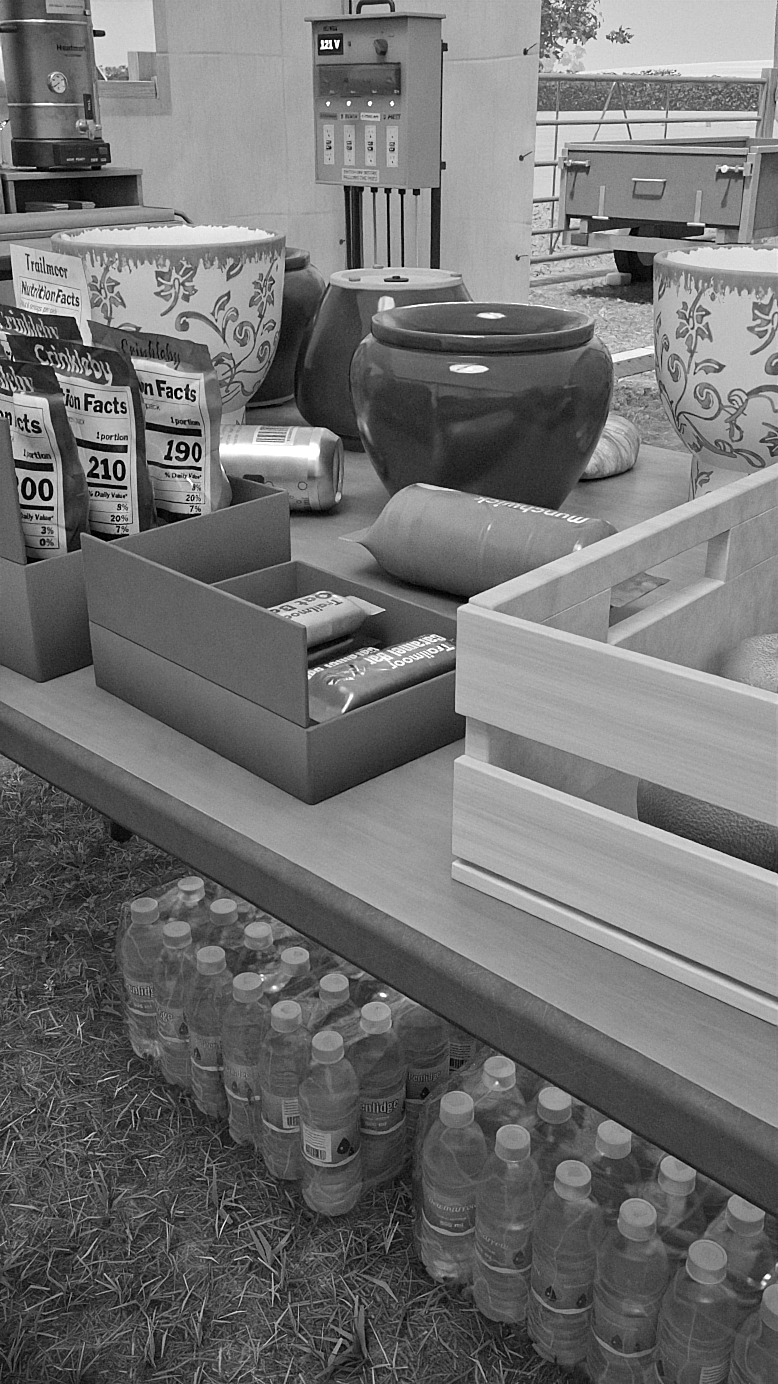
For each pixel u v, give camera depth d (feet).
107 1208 4.330
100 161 10.620
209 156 13.093
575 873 1.626
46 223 10.054
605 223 23.709
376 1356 3.797
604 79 25.376
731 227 21.437
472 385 2.871
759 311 2.854
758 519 2.148
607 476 3.693
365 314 3.789
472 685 1.638
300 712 1.908
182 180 12.939
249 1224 4.285
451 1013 1.635
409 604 2.395
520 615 1.660
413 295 3.786
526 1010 1.541
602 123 25.755
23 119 10.358
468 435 2.920
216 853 1.910
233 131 13.218
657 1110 1.430
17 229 9.894
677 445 13.977
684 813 1.582
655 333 3.154
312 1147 4.186
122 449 2.513
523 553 2.573
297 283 4.299
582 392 2.954
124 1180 4.459
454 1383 3.756
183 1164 4.526
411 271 4.111
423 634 2.391
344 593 2.528
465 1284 4.069
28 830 6.504
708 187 21.429
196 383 2.581
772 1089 1.403
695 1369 3.390
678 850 1.508
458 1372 3.789
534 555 2.558
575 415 2.966
